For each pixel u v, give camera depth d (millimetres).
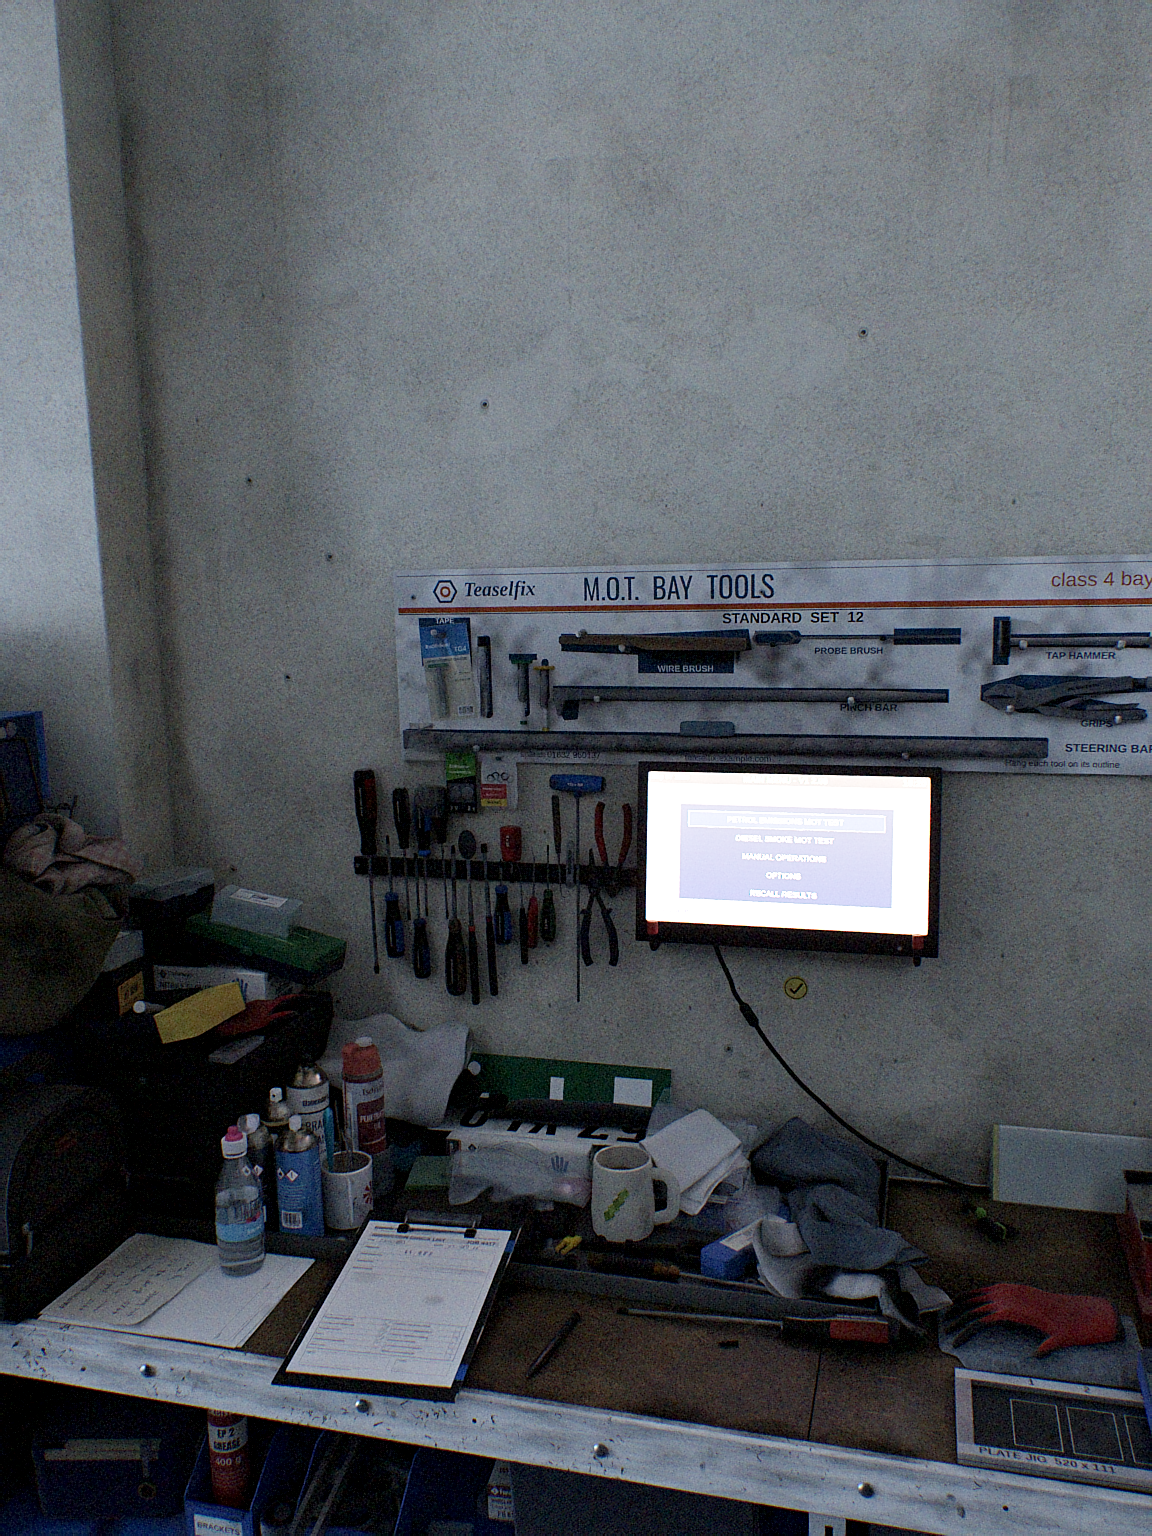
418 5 1936
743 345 1889
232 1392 1605
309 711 2171
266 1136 1853
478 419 2013
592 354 1949
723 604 1945
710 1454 1442
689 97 1854
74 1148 1790
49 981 1871
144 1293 1738
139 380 2157
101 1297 1731
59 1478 1802
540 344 1968
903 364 1835
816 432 1881
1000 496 1828
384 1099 2051
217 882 2272
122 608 2133
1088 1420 1440
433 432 2035
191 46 2040
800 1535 1758
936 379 1826
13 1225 1661
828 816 1912
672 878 1976
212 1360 1606
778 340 1875
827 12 1788
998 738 1870
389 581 2095
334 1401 1567
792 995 2025
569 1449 1489
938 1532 1384
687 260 1891
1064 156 1739
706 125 1854
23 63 1975
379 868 2168
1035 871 1897
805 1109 2050
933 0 1751
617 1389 1522
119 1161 1898
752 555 1934
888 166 1799
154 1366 1632
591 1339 1621
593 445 1971
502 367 1989
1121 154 1720
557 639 2023
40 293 2030
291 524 2125
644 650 1988
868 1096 2019
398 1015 2218
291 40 1996
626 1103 2109
